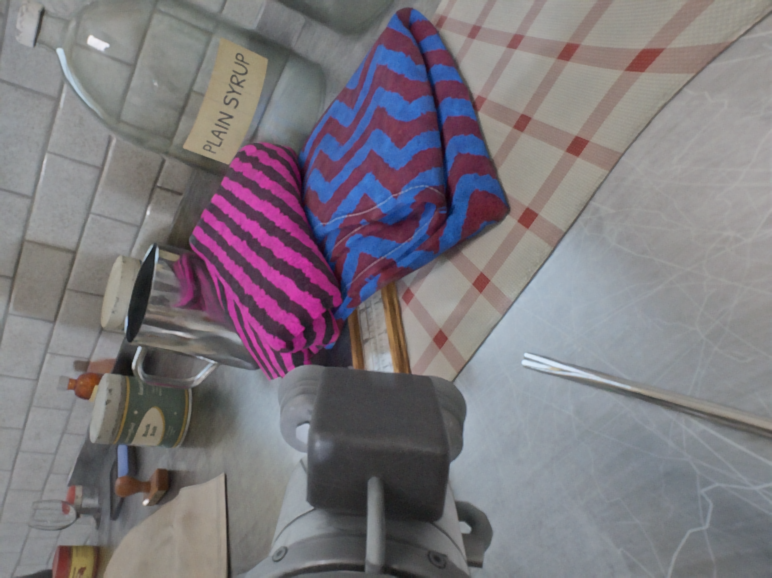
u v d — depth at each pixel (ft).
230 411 1.794
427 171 0.949
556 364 0.735
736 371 0.578
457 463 0.881
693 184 0.649
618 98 0.757
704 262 0.619
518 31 0.974
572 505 0.686
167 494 2.182
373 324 1.137
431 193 0.921
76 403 3.145
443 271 1.014
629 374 0.660
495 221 0.913
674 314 0.631
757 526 0.558
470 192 0.913
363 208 1.080
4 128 2.031
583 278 0.751
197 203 2.411
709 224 0.625
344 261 1.130
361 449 0.346
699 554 0.582
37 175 2.193
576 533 0.674
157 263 1.449
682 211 0.651
